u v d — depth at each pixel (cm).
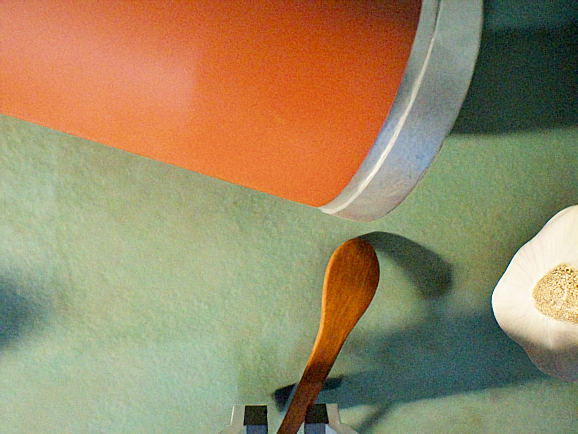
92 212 19.0
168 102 11.0
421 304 22.4
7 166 18.0
